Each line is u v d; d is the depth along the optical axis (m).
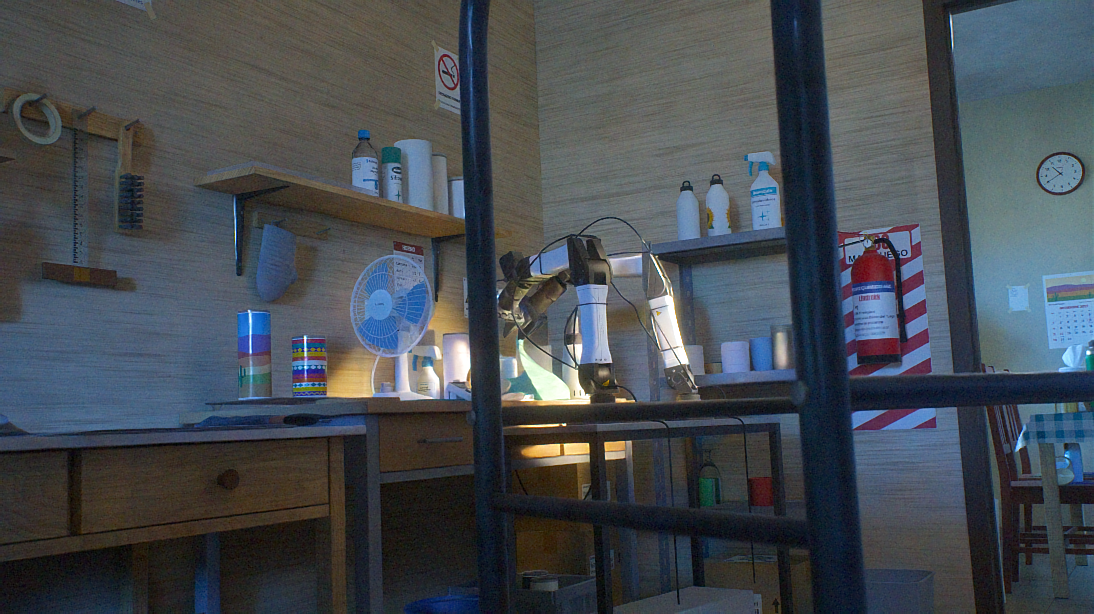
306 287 2.853
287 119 2.851
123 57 2.416
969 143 6.797
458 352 3.005
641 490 3.703
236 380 2.610
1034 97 6.628
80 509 1.540
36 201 2.195
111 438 1.554
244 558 2.579
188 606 2.426
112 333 2.320
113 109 2.379
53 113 2.204
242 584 2.567
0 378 2.093
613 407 1.096
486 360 1.034
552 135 3.992
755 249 3.551
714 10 3.700
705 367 3.398
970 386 0.656
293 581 2.712
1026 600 4.451
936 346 3.251
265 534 2.644
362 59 3.151
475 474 1.029
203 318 2.541
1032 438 4.506
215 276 2.584
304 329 2.831
